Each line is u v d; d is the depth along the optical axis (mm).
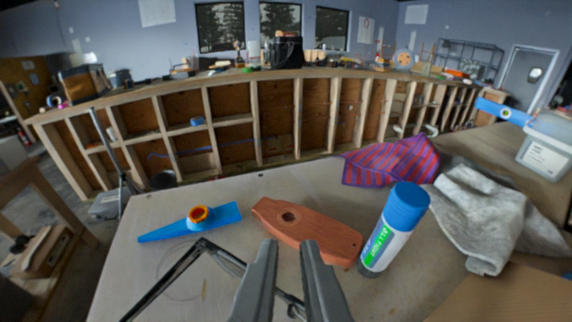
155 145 1553
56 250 726
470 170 231
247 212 213
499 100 2427
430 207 195
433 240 170
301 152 2140
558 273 105
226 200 229
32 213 1181
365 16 5429
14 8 2059
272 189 247
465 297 109
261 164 1907
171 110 1455
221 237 183
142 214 200
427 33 4906
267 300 62
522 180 245
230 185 253
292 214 207
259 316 53
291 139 1989
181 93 1414
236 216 192
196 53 4595
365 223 198
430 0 4350
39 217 1159
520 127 542
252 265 86
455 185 208
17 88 2242
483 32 3331
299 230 178
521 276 99
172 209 211
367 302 127
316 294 66
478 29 3420
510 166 288
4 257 769
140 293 124
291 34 1496
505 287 98
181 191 240
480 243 145
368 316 118
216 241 179
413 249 164
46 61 2980
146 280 135
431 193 210
